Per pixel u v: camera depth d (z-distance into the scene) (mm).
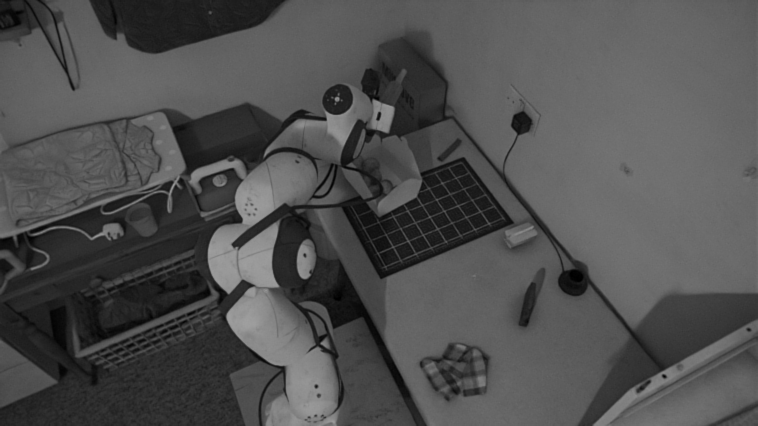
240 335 966
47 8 1464
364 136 1278
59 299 2312
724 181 1075
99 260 1617
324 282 2406
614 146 1315
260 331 954
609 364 1429
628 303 1490
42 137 1769
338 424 1386
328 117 1206
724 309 1195
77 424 2060
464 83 1858
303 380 1114
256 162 1835
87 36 1603
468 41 1736
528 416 1353
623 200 1356
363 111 1250
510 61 1571
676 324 1350
